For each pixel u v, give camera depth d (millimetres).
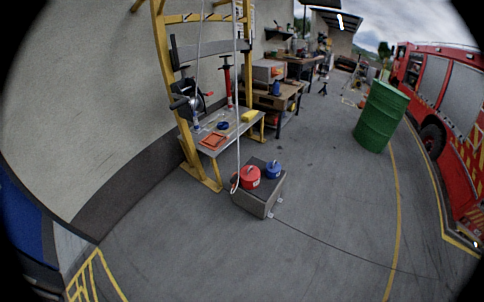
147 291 582
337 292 583
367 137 1513
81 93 434
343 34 5038
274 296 642
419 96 1840
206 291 666
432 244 470
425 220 709
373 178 1246
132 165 989
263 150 1600
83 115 503
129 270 665
